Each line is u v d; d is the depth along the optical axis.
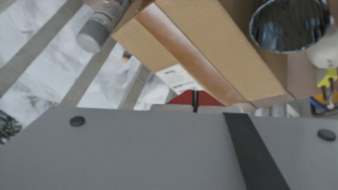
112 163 0.072
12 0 0.523
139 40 0.391
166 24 0.343
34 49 0.484
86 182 0.065
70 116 0.098
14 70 0.450
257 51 0.340
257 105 0.651
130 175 0.067
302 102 1.253
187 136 0.085
